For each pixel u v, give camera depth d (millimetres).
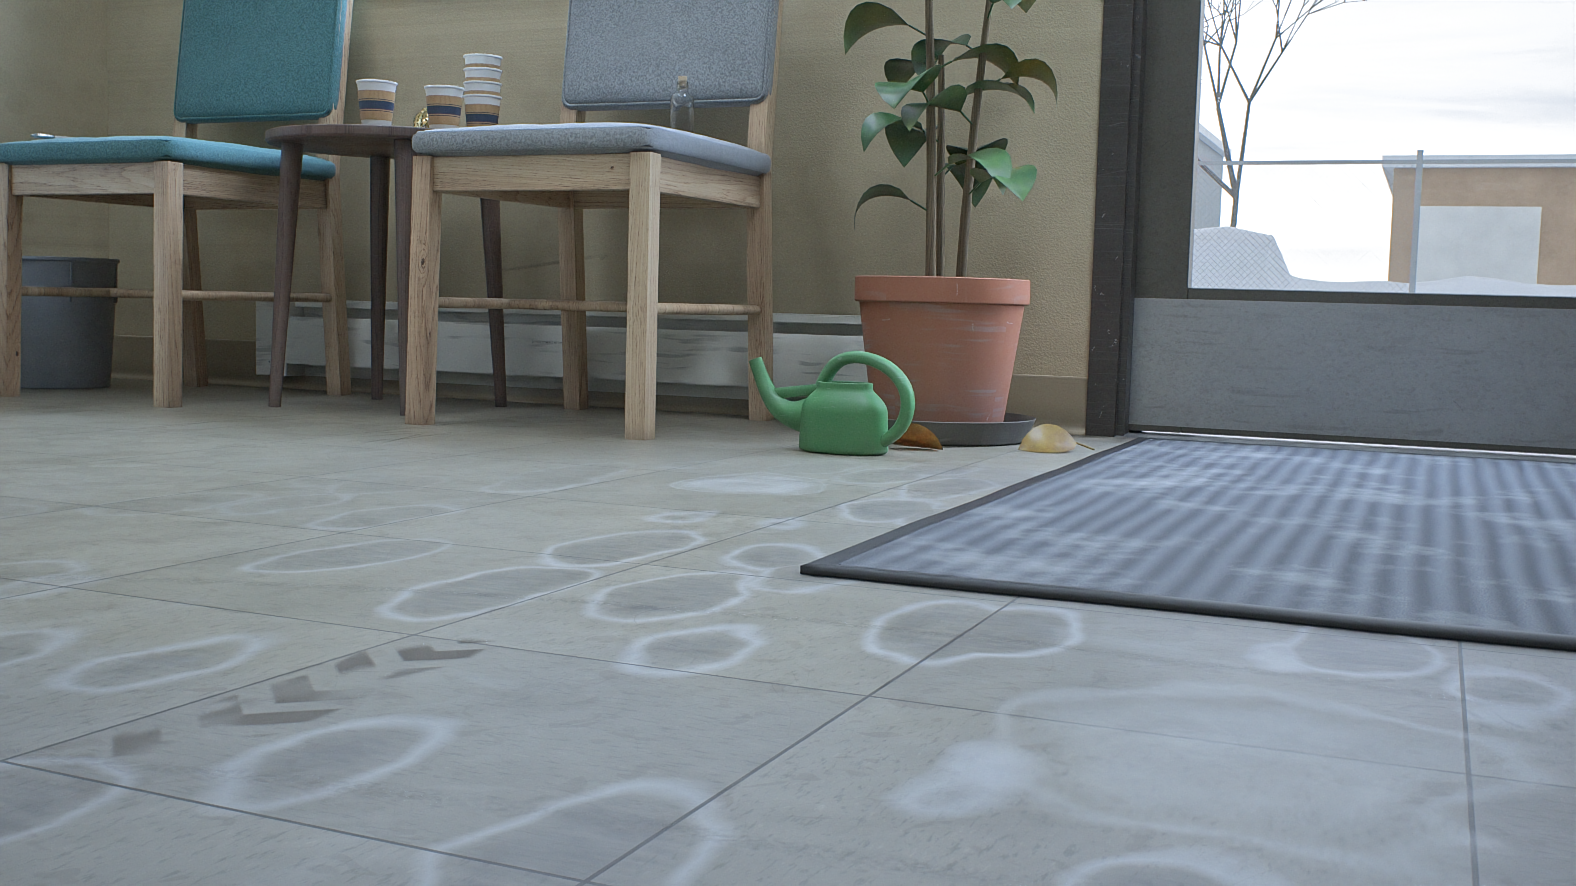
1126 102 2574
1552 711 843
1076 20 2606
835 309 2820
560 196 2822
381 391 3053
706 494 1697
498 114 2856
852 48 2770
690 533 1411
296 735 736
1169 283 2623
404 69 3159
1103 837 624
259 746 716
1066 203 2636
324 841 595
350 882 554
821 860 590
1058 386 2662
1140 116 2600
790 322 2847
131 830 600
